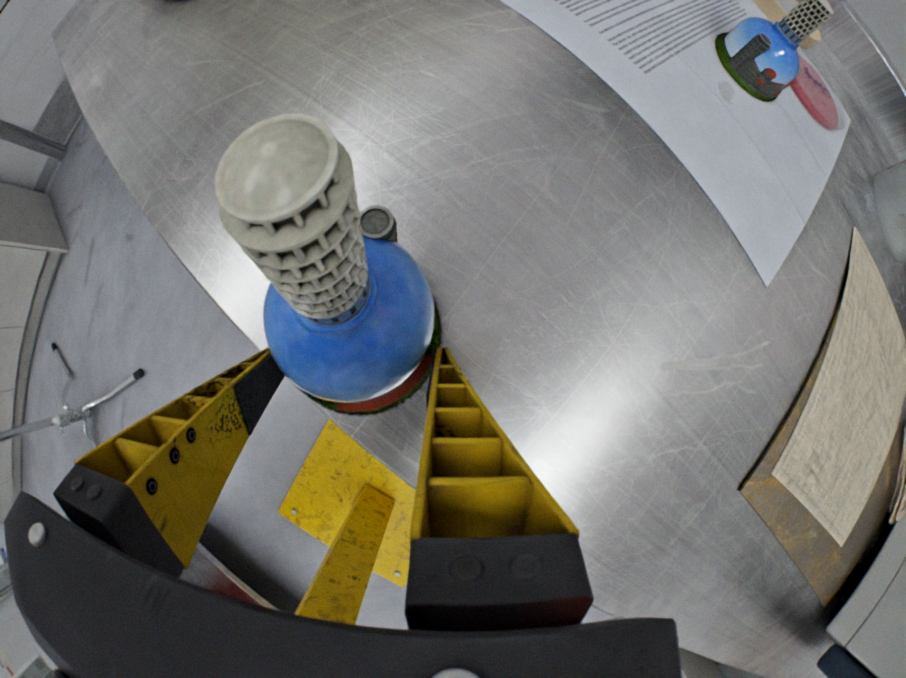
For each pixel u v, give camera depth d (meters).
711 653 0.197
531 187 0.177
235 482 1.103
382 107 0.173
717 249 0.180
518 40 0.172
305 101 0.172
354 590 0.634
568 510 0.185
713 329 0.182
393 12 0.169
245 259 0.176
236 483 1.103
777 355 0.183
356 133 0.174
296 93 0.172
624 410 0.183
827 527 0.189
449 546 0.052
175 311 1.071
